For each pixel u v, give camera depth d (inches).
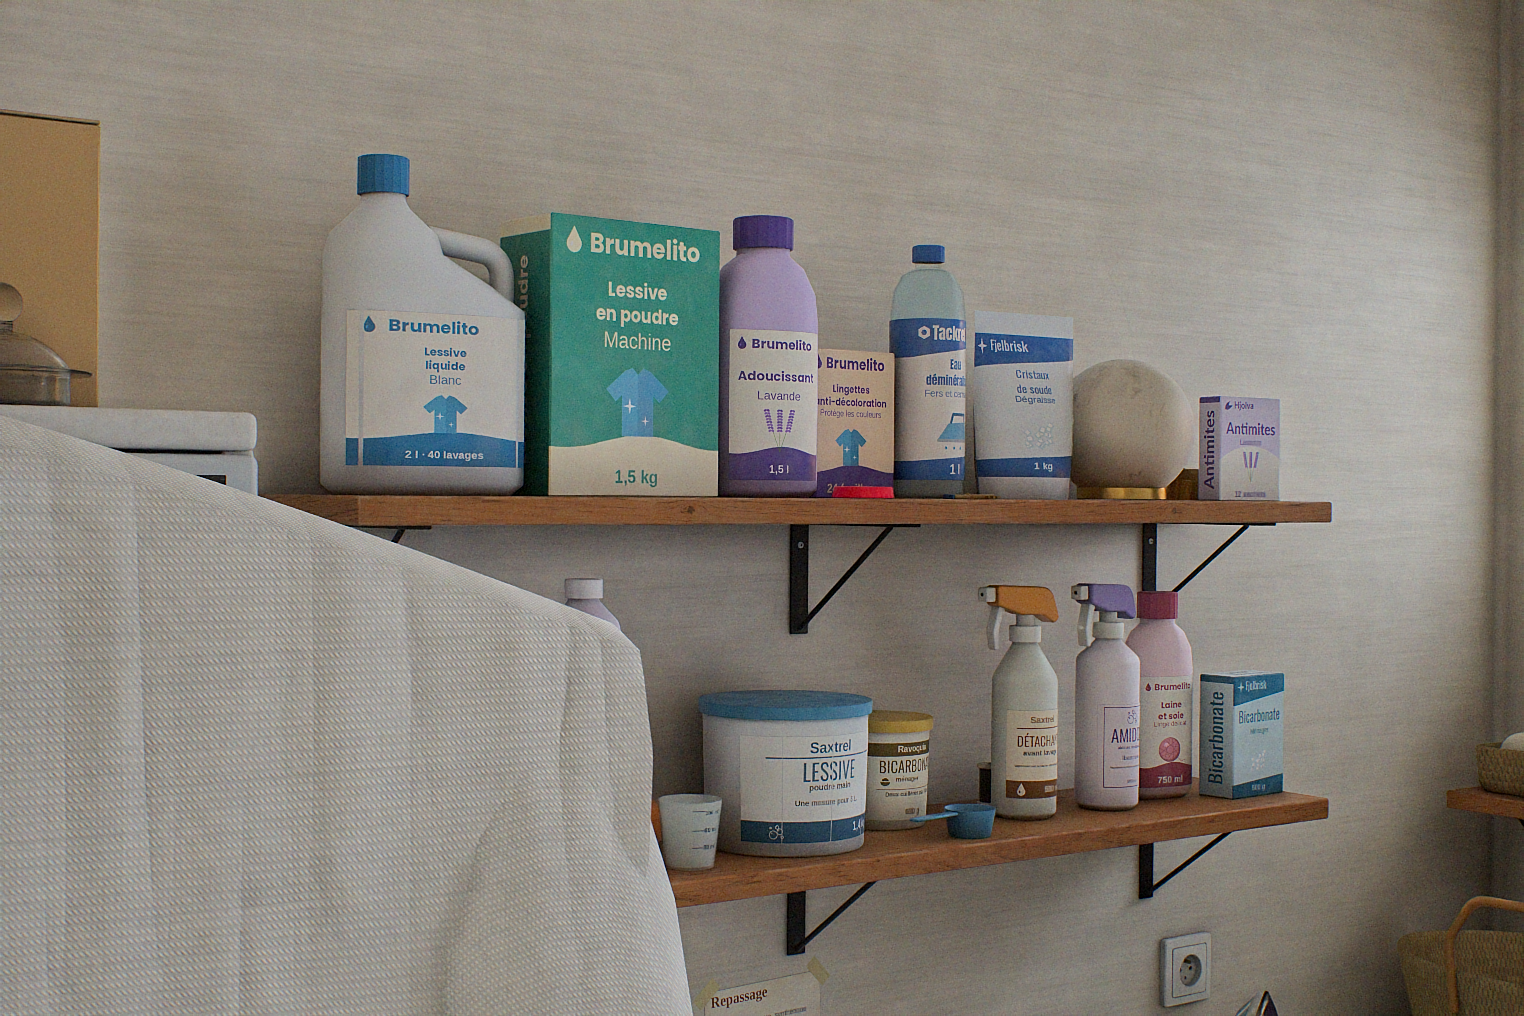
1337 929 103.84
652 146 78.68
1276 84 100.33
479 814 17.60
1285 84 100.73
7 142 46.11
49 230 46.73
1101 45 93.09
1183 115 96.38
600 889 18.20
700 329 73.12
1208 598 97.76
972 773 88.86
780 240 75.14
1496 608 111.58
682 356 72.60
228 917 16.29
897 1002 86.47
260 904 16.45
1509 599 111.29
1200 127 97.09
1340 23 103.21
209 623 16.13
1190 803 88.01
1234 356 98.69
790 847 74.11
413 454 66.09
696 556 80.10
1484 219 110.65
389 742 17.08
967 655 88.61
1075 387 87.08
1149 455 85.46
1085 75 92.50
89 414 41.70
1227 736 89.38
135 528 15.77
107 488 15.65
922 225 86.83
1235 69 98.53
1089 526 92.95
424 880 17.34
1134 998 95.05
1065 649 92.13
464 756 17.49
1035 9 90.61
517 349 68.48
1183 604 96.73
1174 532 96.30
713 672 80.64
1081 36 92.33
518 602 17.95
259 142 69.24
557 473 69.18
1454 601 109.39
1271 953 100.81
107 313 66.23
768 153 81.97
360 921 17.00
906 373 81.19
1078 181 92.30
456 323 66.86
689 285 72.77
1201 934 97.31
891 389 80.98
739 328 74.35
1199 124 97.04
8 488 15.19
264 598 16.40
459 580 17.63
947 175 87.64
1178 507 83.90
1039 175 90.86
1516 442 110.95
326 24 70.64
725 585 80.94
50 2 65.02
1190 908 97.26
